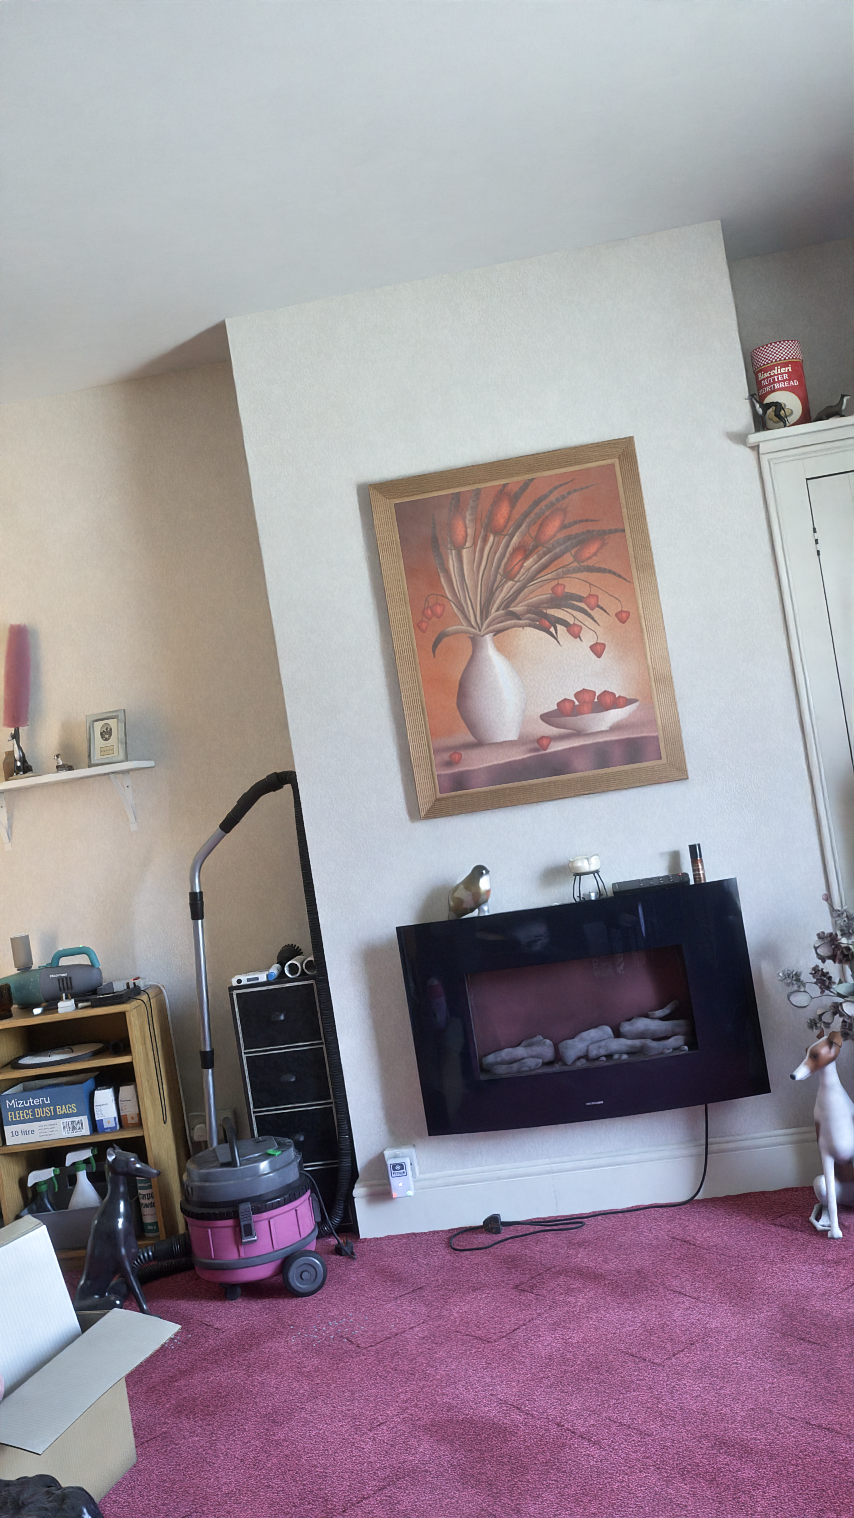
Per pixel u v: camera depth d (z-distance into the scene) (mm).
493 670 3747
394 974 3799
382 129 2885
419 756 3761
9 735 4301
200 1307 3478
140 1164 3391
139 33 2393
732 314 3689
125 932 4257
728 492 3690
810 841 3665
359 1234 3848
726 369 3690
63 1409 2311
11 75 2461
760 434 3616
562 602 3725
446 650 3762
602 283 3730
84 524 4272
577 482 3720
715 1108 3695
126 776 4253
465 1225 3755
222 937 4220
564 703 3724
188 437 4232
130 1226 3379
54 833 4284
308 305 3826
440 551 3764
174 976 4239
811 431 3604
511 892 3760
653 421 3714
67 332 3767
